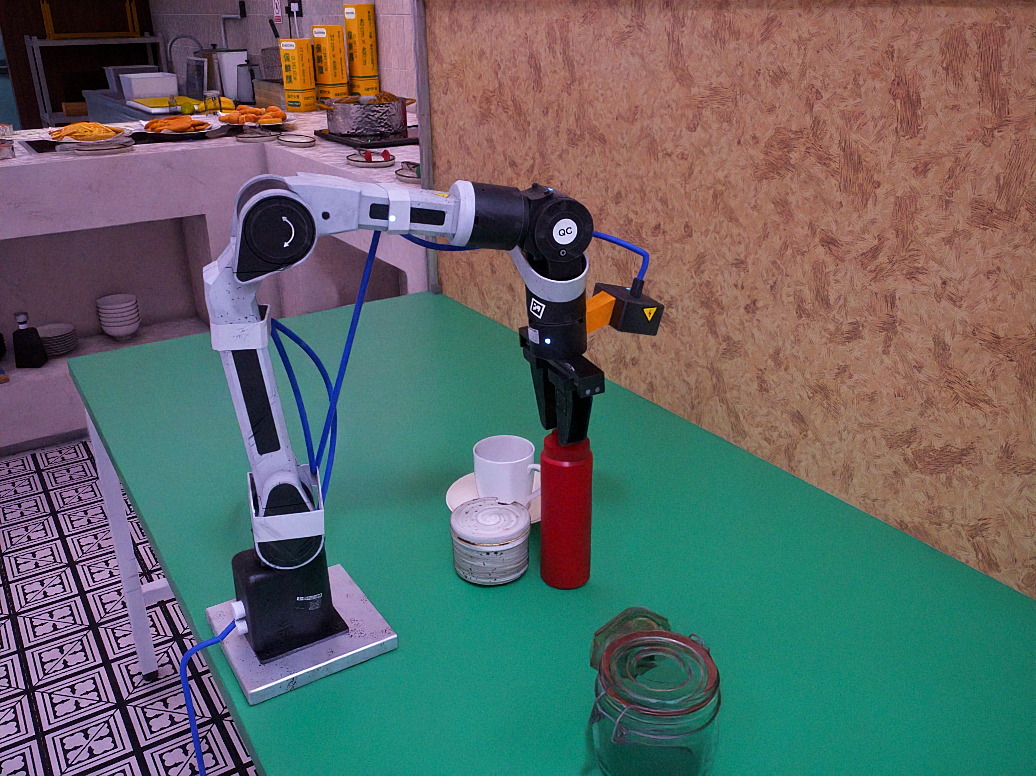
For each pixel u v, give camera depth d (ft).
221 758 5.618
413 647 2.945
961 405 3.211
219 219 9.822
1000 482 3.148
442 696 2.734
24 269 9.995
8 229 8.745
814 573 3.293
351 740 2.576
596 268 4.886
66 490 8.781
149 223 10.563
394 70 12.506
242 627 2.855
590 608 3.121
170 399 4.841
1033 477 3.042
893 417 3.467
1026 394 3.000
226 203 9.809
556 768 2.471
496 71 5.301
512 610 3.117
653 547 3.464
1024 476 3.068
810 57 3.431
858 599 3.147
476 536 3.152
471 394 4.847
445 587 3.245
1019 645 2.912
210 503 3.819
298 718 2.658
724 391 4.240
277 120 10.669
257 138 9.831
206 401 4.810
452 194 2.649
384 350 5.483
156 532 3.613
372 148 9.297
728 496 3.812
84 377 5.148
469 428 4.459
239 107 11.267
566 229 2.670
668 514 3.686
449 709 2.684
